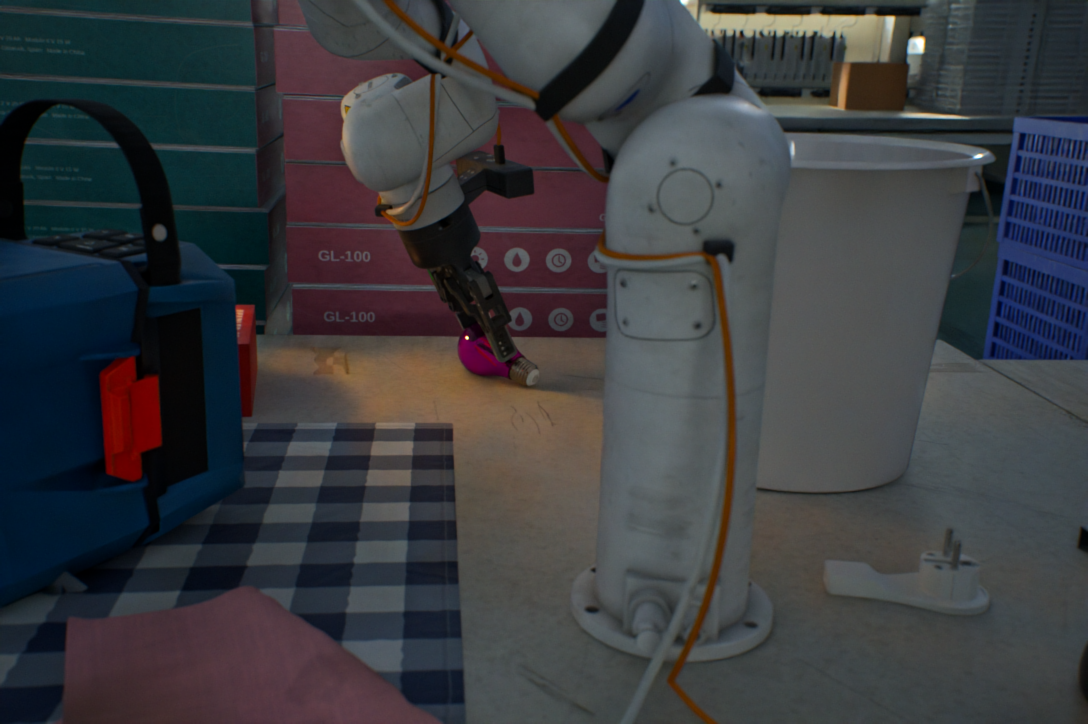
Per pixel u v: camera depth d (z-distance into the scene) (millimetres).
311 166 1590
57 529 724
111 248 779
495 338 1171
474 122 1018
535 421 1094
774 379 910
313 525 848
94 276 720
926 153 1027
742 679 665
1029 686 675
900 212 867
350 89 1565
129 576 765
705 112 620
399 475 947
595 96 635
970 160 874
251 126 1694
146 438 759
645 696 628
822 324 889
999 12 5895
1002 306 2976
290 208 1603
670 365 649
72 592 743
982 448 1064
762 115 687
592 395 1180
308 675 636
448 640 693
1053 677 686
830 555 829
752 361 660
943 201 885
